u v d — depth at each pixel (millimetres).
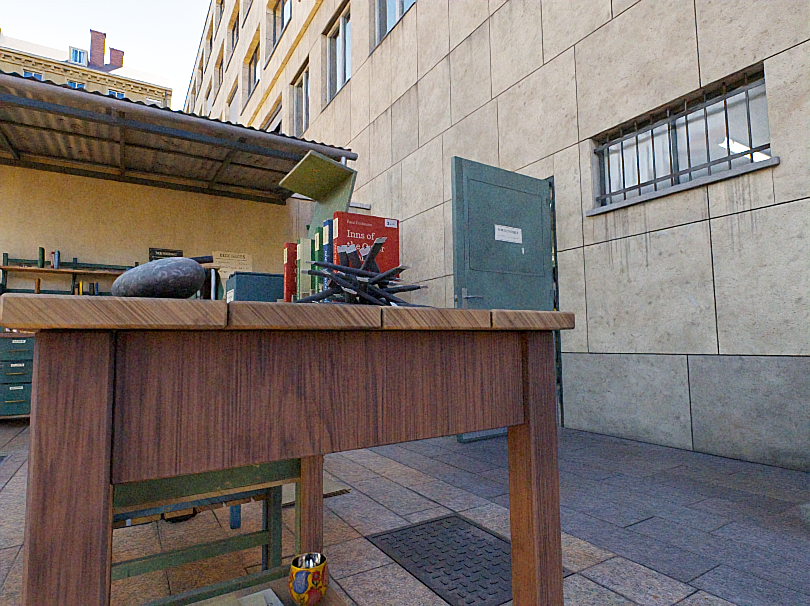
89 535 292
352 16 7856
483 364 486
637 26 3398
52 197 4989
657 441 3174
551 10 4105
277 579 1078
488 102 4788
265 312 342
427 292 5641
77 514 289
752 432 2699
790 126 2590
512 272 3702
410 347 440
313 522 1100
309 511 1097
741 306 2768
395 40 6535
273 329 371
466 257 3445
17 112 3897
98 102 3461
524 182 3871
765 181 2683
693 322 2998
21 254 4813
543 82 4158
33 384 285
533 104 4253
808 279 2501
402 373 433
